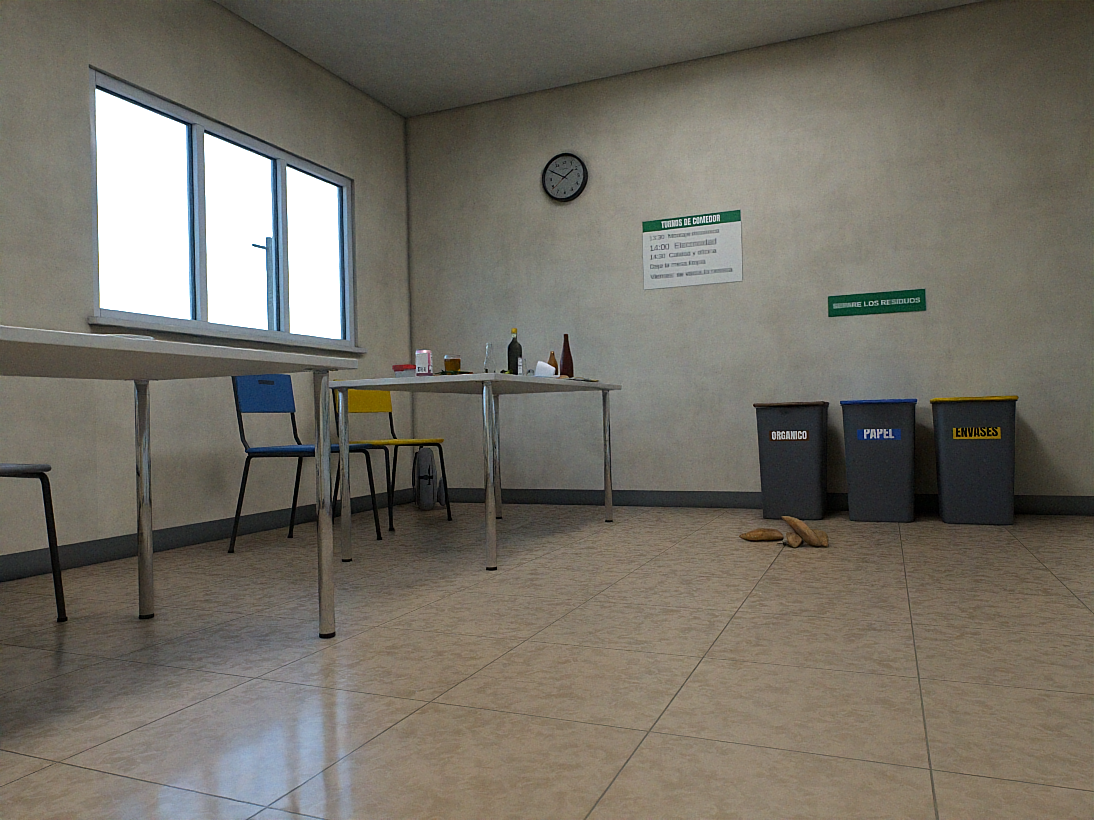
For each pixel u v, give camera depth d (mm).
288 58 4435
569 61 4720
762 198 4578
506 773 1239
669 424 4796
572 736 1377
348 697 1601
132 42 3504
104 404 3333
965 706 1470
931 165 4233
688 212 4747
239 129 4080
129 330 3453
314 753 1333
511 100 5203
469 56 4622
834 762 1249
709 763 1257
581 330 5016
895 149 4302
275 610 2371
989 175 4127
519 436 5188
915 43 4262
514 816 1104
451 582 2717
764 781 1191
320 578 2053
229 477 3957
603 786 1187
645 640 1955
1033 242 4051
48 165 3135
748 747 1313
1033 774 1191
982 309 4142
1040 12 4036
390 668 1783
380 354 5175
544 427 5118
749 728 1392
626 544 3430
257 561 3236
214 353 1655
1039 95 4039
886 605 2244
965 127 4170
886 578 2604
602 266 4960
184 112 3789
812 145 4469
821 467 4035
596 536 3683
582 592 2510
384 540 3725
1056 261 4012
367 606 2392
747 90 4609
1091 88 3952
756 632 2001
